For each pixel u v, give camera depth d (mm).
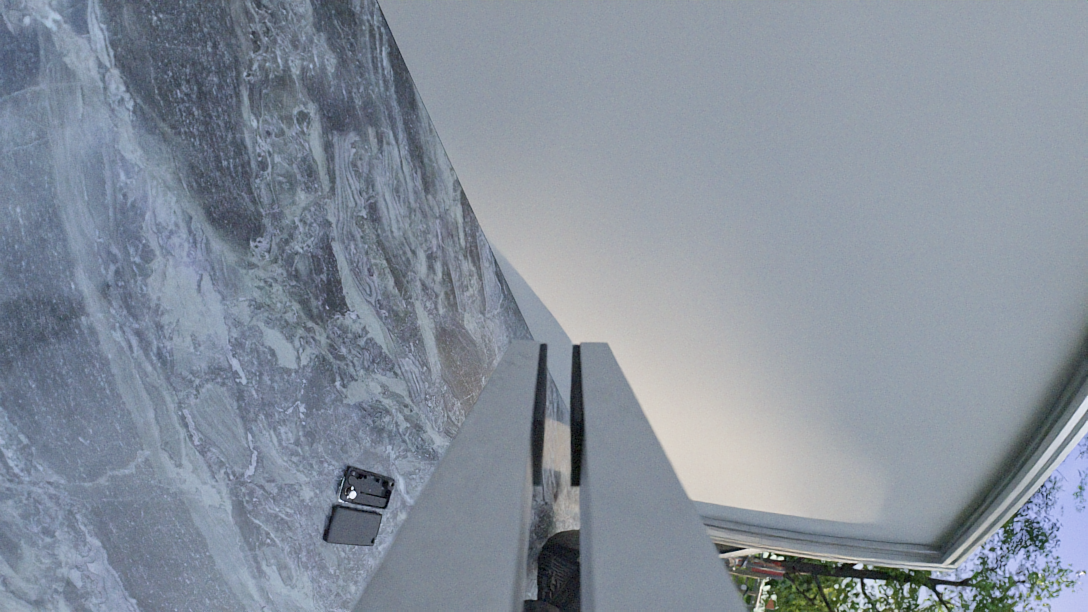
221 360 320
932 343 419
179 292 289
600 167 467
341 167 414
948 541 633
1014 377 386
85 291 227
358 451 442
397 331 487
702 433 711
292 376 378
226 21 294
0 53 158
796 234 420
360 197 436
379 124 448
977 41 232
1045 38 201
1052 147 242
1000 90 243
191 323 298
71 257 218
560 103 434
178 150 279
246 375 340
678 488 71
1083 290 288
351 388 435
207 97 293
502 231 589
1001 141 265
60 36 188
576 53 392
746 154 390
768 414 615
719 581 53
